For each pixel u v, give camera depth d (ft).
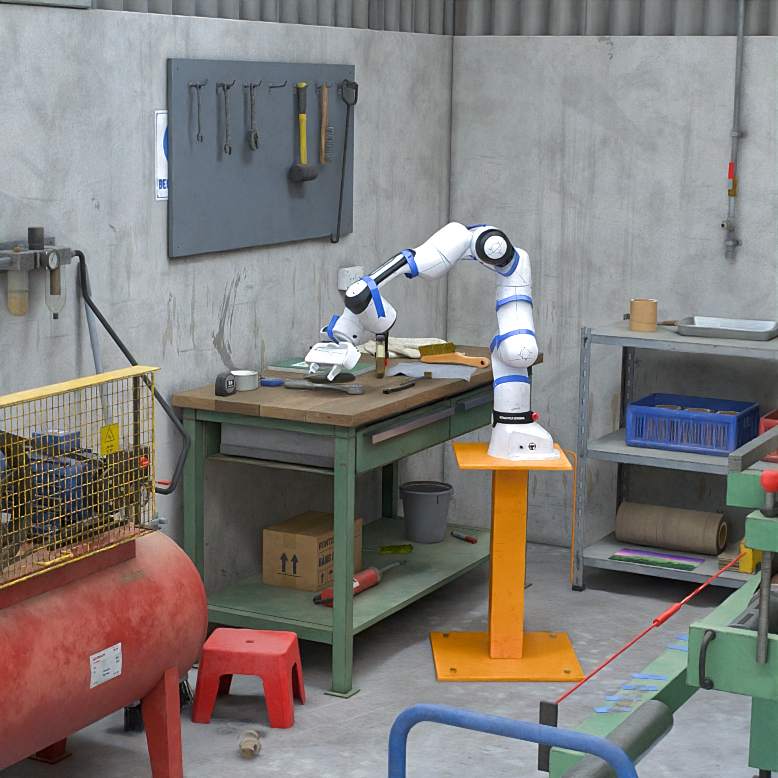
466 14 21.866
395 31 20.657
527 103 21.661
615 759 6.913
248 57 17.853
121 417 16.488
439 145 21.963
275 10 18.240
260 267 18.445
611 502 21.920
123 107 16.058
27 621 12.841
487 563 21.509
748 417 20.518
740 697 16.903
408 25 20.959
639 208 21.180
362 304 16.779
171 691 14.399
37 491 13.594
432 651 18.130
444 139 22.074
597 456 20.025
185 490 17.289
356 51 19.842
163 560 14.410
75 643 13.128
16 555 13.213
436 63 21.671
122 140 16.092
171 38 16.625
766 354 18.921
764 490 9.518
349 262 20.167
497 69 21.782
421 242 21.772
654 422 20.232
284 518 19.396
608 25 21.107
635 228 21.241
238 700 16.602
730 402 20.594
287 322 19.049
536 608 19.684
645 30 20.826
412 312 21.734
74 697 13.125
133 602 13.836
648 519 20.578
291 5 18.537
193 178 17.044
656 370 21.383
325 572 18.133
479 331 22.431
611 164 21.265
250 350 18.425
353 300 16.790
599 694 16.924
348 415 16.170
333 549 18.240
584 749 6.972
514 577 17.658
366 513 21.143
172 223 16.814
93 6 15.537
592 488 22.013
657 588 20.549
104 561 13.841
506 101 21.788
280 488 19.255
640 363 21.467
